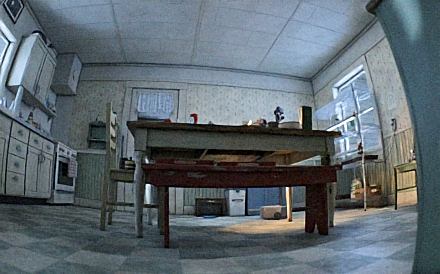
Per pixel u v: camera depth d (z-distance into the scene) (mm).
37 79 2586
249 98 4410
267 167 1363
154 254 999
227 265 860
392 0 506
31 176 2170
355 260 695
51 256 654
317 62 4124
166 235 1180
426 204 409
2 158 1592
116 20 3005
